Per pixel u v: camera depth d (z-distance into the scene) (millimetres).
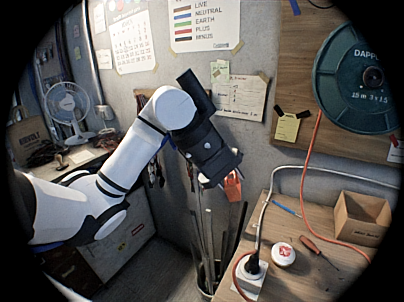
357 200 557
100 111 1052
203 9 570
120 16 752
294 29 458
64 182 298
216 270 1113
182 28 638
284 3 438
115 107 1060
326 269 426
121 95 984
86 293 930
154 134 366
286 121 583
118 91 983
